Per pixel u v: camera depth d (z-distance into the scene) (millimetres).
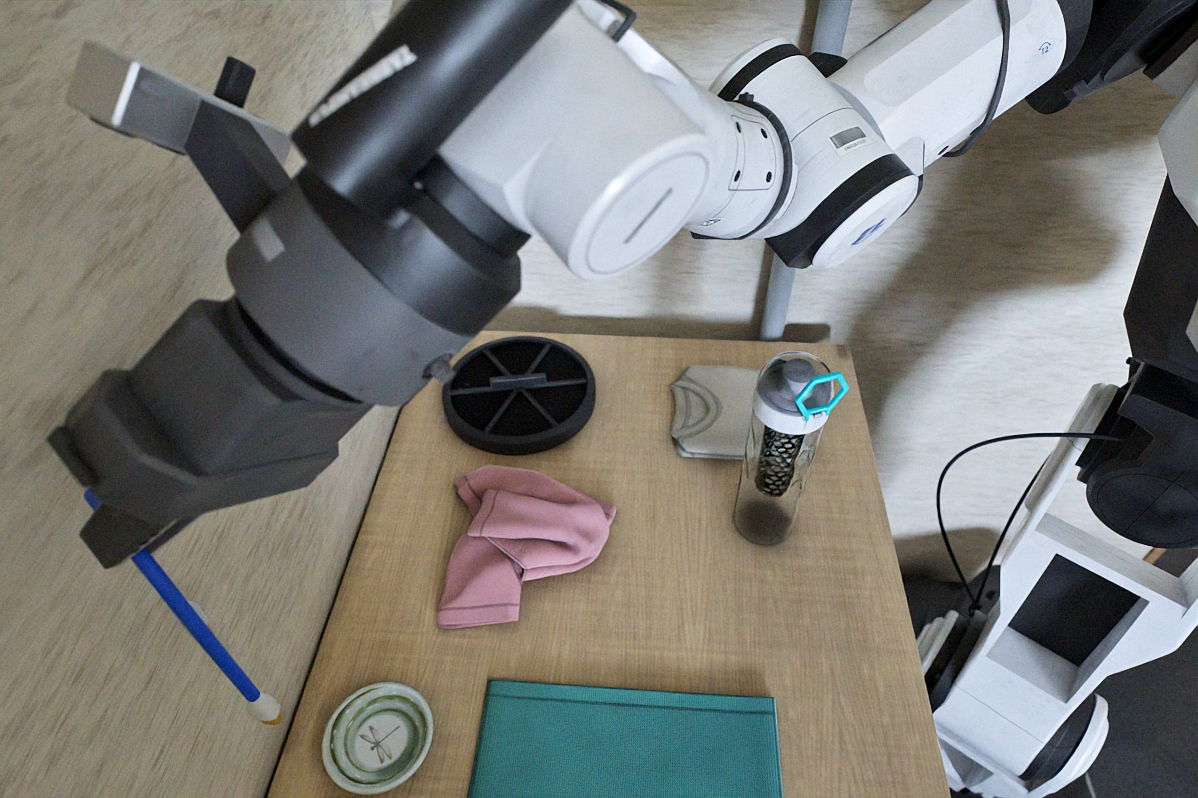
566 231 247
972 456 1285
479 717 704
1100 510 714
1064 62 508
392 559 822
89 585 444
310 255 254
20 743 399
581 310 1115
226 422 266
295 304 257
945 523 1424
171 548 520
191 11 516
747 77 459
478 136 249
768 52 460
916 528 1442
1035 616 822
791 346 1052
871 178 435
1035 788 886
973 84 481
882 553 821
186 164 517
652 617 772
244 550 615
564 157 240
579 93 241
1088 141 880
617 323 1128
